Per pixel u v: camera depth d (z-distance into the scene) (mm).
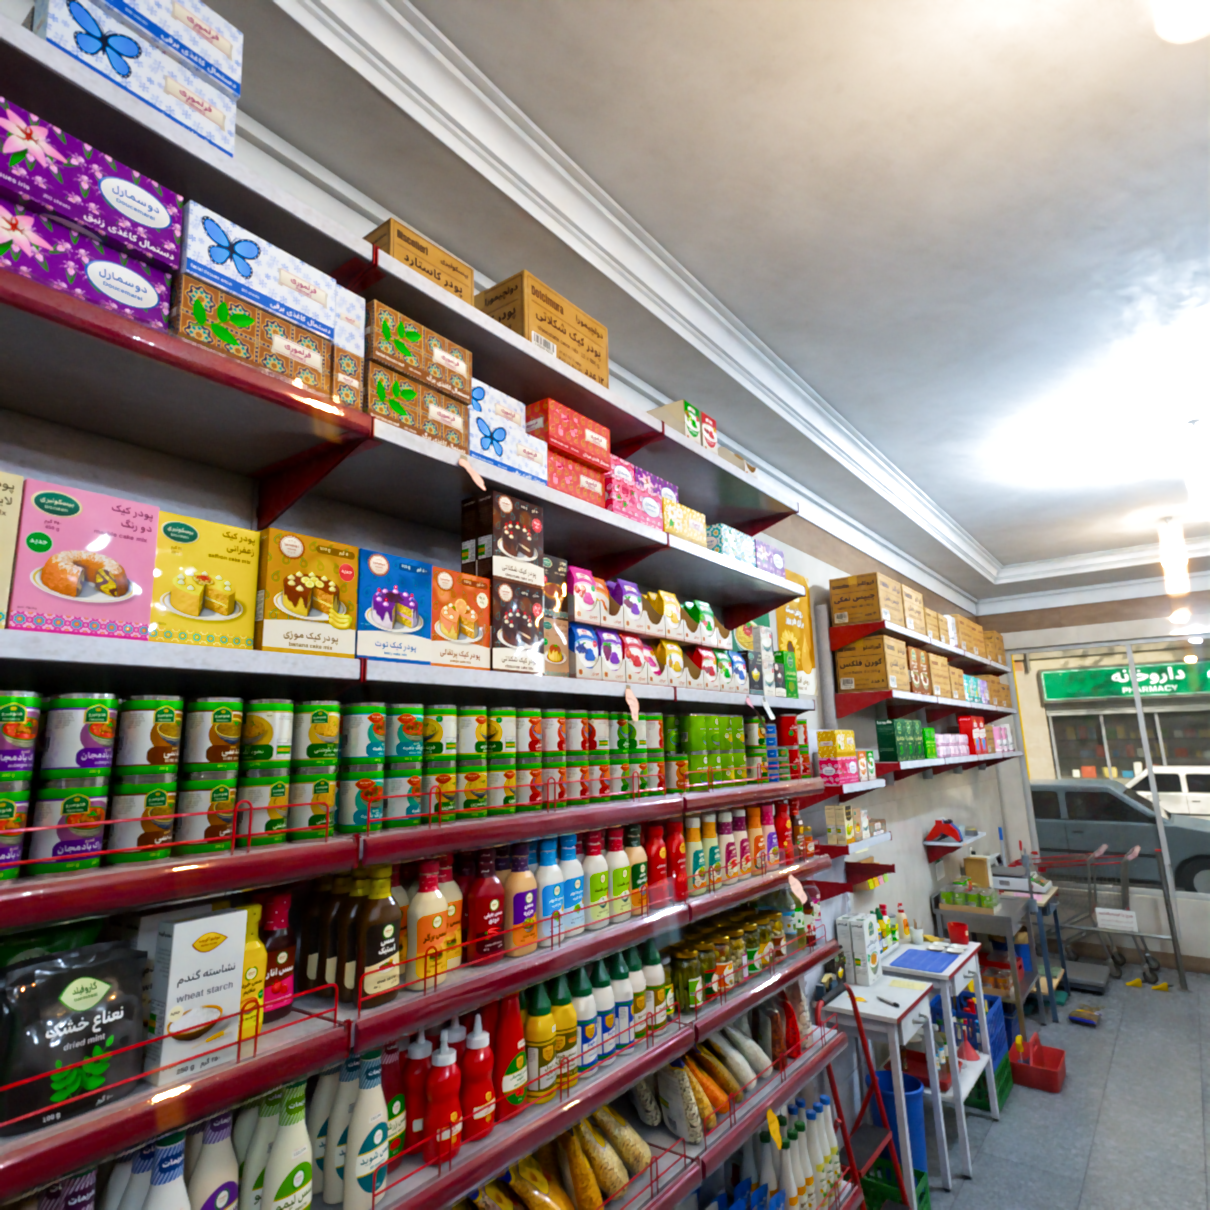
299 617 1212
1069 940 6878
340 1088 1253
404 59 1659
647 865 1939
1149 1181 3415
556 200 2057
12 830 889
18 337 1034
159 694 1357
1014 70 1807
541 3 1605
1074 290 2679
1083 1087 4294
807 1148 2444
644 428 2177
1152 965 6410
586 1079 1617
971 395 3446
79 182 1048
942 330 2896
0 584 915
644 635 2050
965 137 1991
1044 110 1922
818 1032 2633
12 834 899
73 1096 918
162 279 1138
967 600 7398
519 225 2043
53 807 940
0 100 991
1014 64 1791
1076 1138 3761
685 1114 1928
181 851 1058
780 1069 2263
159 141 1146
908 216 2270
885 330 2880
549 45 1696
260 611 1175
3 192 989
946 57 1764
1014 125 1962
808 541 4217
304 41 1525
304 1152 1124
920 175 2112
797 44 1714
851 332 2884
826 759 3370
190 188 1237
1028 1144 3705
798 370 3158
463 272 1732
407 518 1838
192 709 1098
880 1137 2848
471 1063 1402
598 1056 1679
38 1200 975
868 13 1653
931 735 4411
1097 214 2303
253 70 1585
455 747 1448
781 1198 2222
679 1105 1942
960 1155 3610
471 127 1814
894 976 3702
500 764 1541
